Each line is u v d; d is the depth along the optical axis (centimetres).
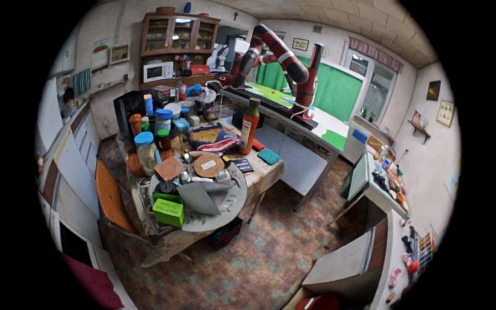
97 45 52.0
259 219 118.8
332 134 99.3
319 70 142.4
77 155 53.2
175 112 71.4
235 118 201.7
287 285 67.7
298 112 96.0
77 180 44.9
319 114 141.1
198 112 91.9
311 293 52.7
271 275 75.7
